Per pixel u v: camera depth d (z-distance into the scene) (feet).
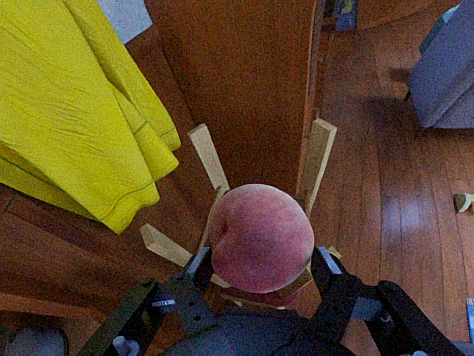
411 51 5.555
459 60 2.772
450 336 2.320
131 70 0.826
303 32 0.902
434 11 6.197
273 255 0.335
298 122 1.522
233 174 2.514
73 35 0.499
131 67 0.818
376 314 0.258
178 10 0.960
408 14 6.633
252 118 1.643
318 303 3.150
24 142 0.519
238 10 0.893
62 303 0.714
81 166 0.772
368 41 6.606
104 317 0.820
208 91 1.508
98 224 1.197
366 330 2.765
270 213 0.339
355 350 2.692
